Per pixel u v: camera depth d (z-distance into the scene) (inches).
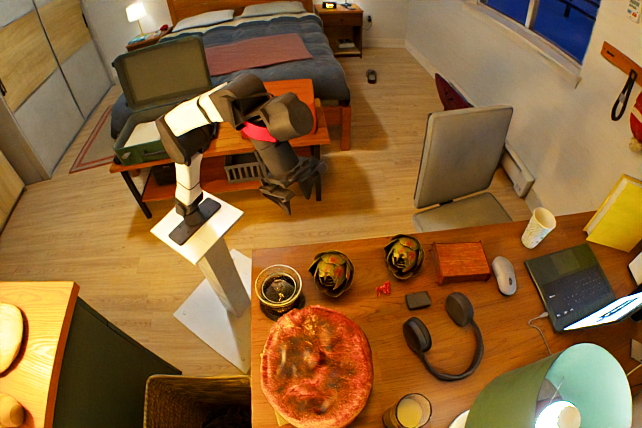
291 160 21.67
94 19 113.27
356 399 18.81
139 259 69.98
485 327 25.00
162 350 55.72
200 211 39.21
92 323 28.39
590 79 39.07
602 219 25.55
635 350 18.42
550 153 57.77
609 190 40.05
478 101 86.87
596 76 37.12
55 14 88.19
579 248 27.69
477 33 76.35
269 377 21.29
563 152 52.98
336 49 130.83
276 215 74.65
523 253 29.23
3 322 21.88
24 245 76.77
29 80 80.50
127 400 31.46
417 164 81.89
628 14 22.54
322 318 22.48
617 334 20.59
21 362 20.44
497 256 29.51
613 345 20.05
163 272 67.20
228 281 49.97
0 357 19.59
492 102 79.05
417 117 96.40
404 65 123.65
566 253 27.63
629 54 26.66
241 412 46.47
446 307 26.41
